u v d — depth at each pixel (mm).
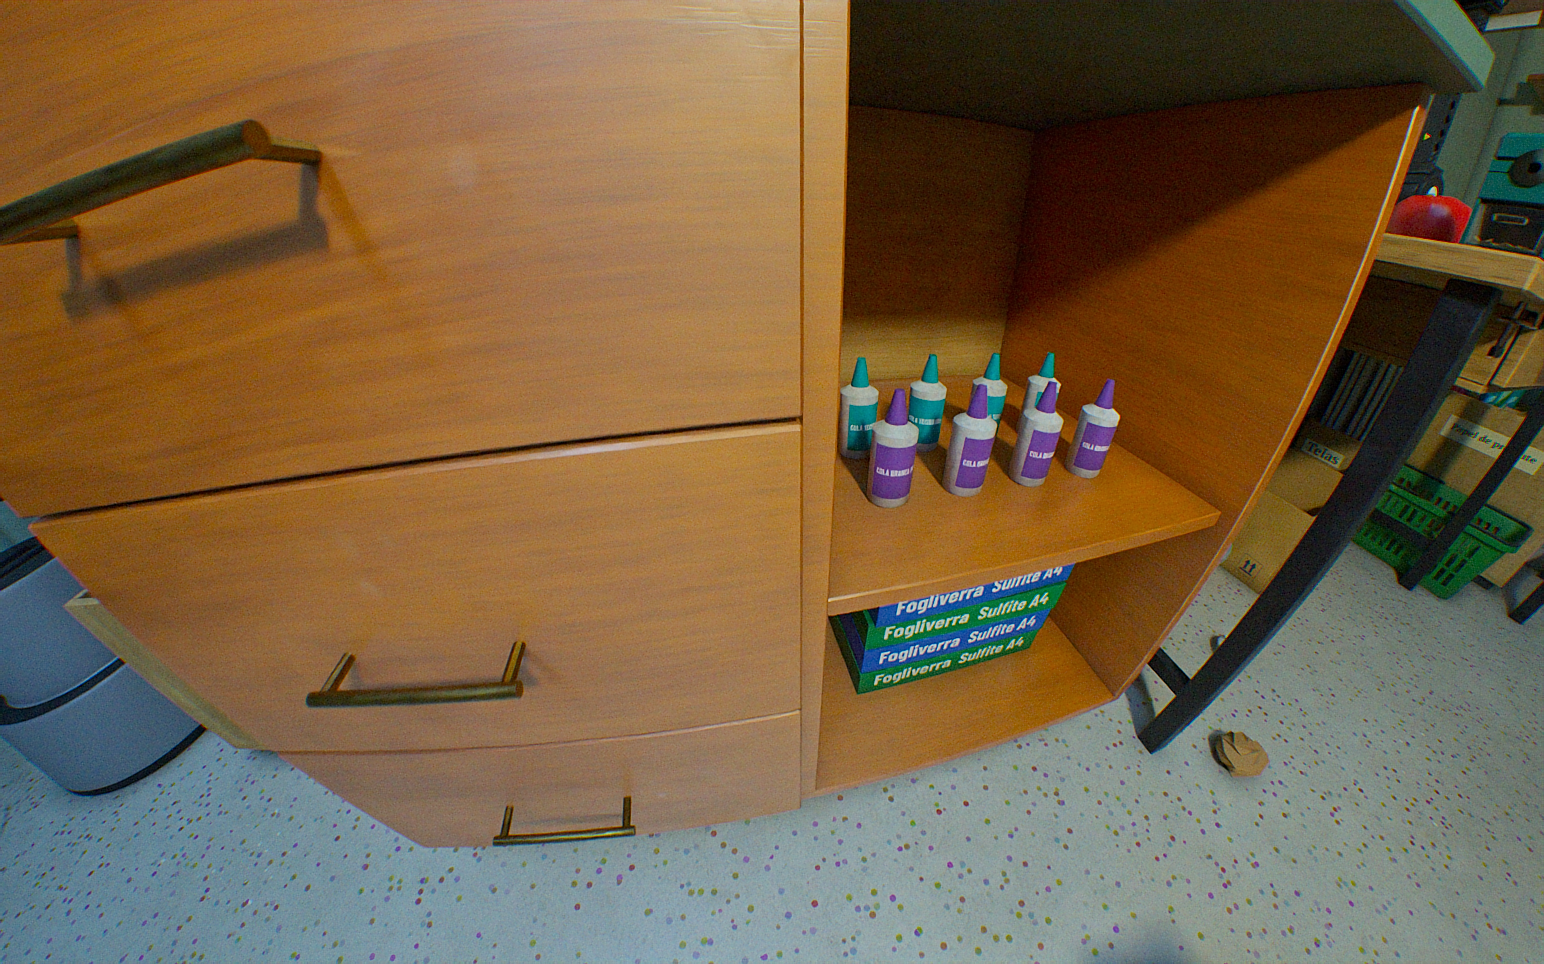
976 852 487
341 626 200
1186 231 390
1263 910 358
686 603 241
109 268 91
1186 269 401
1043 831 499
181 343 113
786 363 181
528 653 238
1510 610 658
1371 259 239
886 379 746
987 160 585
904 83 419
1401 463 280
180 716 482
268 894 354
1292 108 255
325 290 123
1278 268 308
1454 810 372
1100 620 592
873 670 575
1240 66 237
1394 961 263
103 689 383
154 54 68
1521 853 289
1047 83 368
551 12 100
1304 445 1181
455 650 226
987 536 381
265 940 311
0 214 52
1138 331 481
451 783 307
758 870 479
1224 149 325
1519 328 272
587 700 272
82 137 69
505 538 195
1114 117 436
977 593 532
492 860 458
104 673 394
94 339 99
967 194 609
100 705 377
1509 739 423
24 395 95
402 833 353
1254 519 839
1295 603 378
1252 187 311
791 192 146
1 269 73
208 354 119
